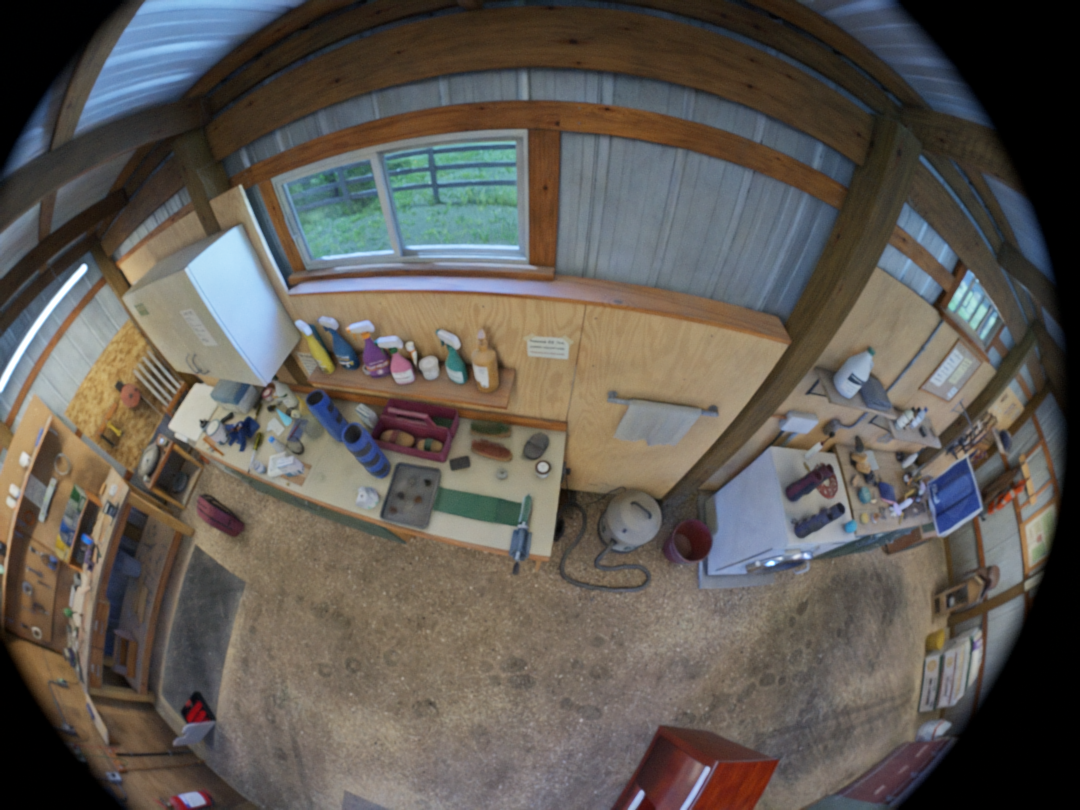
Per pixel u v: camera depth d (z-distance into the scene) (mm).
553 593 1792
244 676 1241
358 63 470
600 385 1239
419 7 355
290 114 574
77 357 932
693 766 639
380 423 1496
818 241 657
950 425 773
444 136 701
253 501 2161
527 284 995
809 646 1209
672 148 633
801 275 782
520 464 1431
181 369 1257
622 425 1340
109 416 1341
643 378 1158
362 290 1048
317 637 1556
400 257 1080
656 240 884
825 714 759
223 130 556
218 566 1761
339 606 1714
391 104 637
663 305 921
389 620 1684
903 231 398
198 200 706
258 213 960
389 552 1970
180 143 474
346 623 1645
